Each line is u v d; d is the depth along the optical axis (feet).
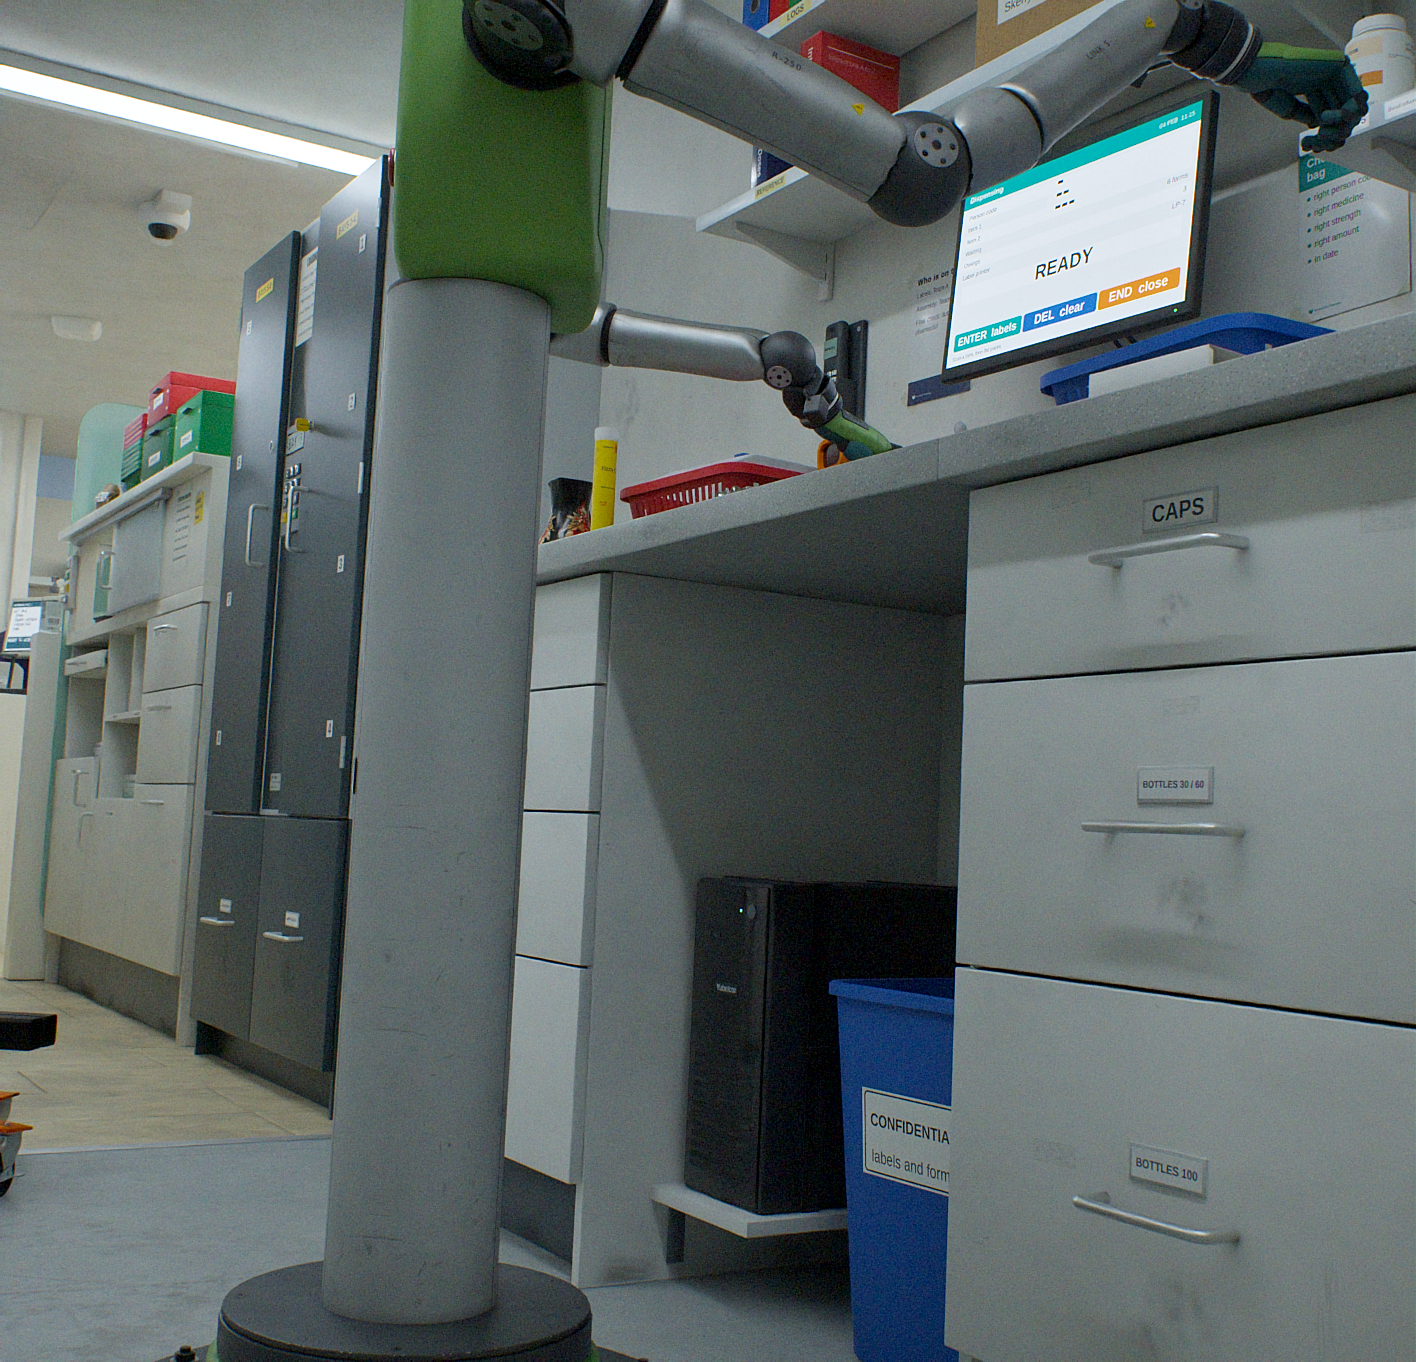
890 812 7.791
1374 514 3.903
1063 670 4.717
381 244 10.947
